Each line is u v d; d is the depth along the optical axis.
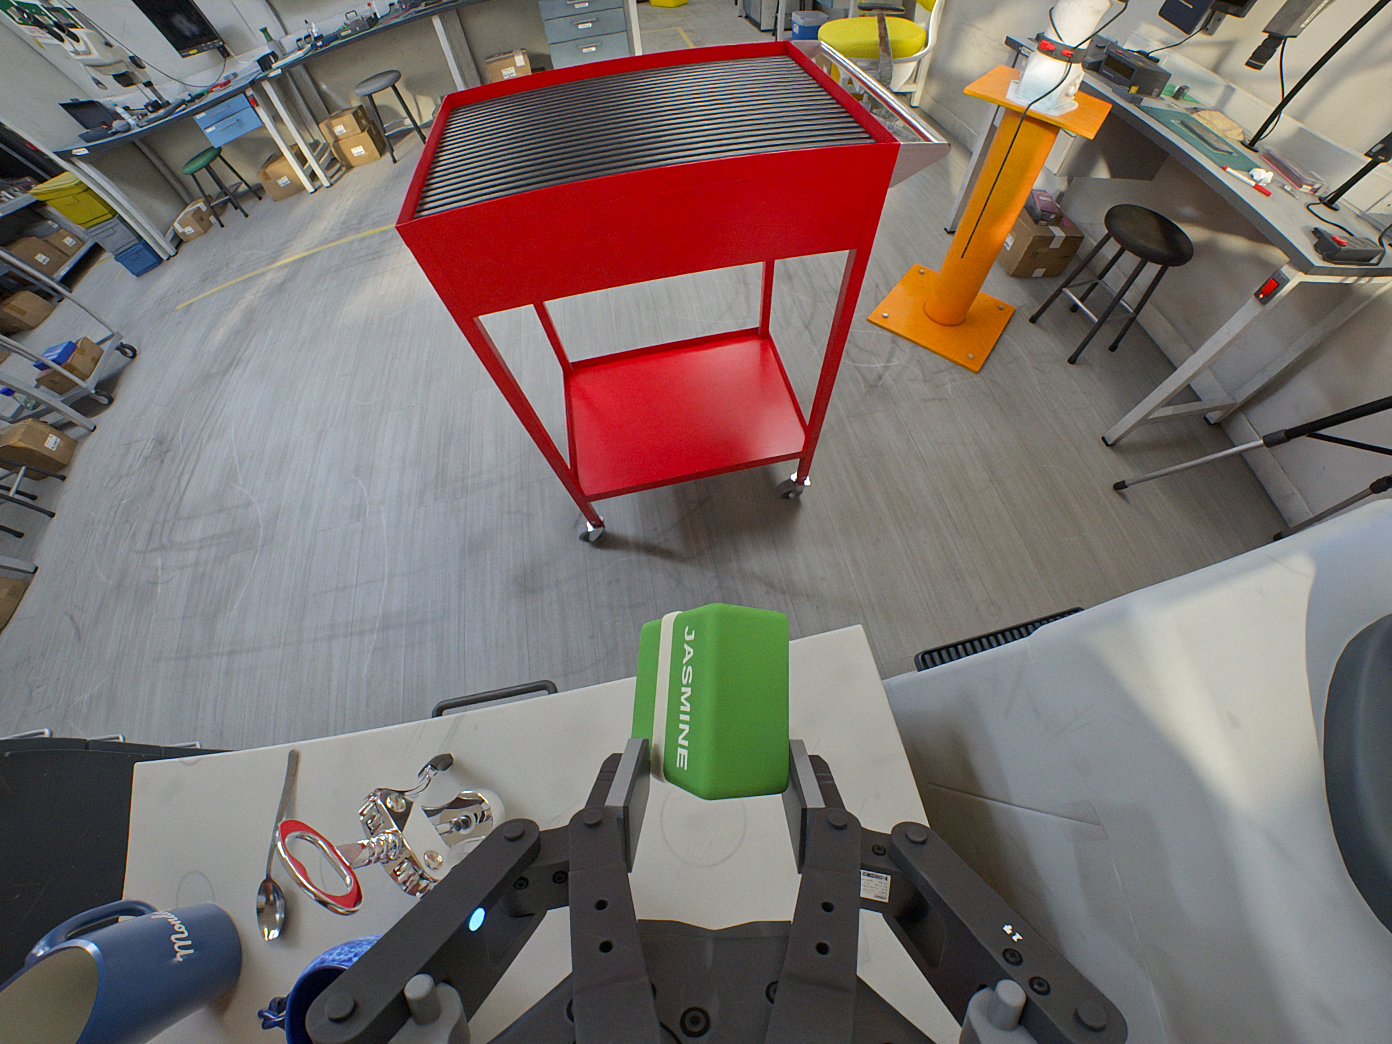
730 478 1.349
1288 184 0.835
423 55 2.258
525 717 0.317
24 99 1.545
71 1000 0.182
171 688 1.101
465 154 0.551
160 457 1.494
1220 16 0.928
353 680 1.118
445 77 2.417
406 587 1.228
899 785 0.292
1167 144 0.885
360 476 1.398
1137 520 1.255
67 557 1.312
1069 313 1.644
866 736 0.306
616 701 0.321
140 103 1.778
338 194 2.310
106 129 1.606
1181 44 1.060
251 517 1.347
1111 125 1.117
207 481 1.423
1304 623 0.191
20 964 0.355
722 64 0.662
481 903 0.081
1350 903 0.135
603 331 1.637
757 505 1.308
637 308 1.686
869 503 1.302
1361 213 0.788
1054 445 1.375
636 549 1.260
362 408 1.527
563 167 0.512
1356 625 0.188
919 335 1.573
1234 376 1.323
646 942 0.076
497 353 0.650
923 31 1.706
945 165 2.150
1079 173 1.268
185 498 1.396
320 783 0.297
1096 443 1.376
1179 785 0.187
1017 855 0.337
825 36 1.781
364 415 1.512
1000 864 0.365
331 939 0.252
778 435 1.133
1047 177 1.842
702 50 0.663
